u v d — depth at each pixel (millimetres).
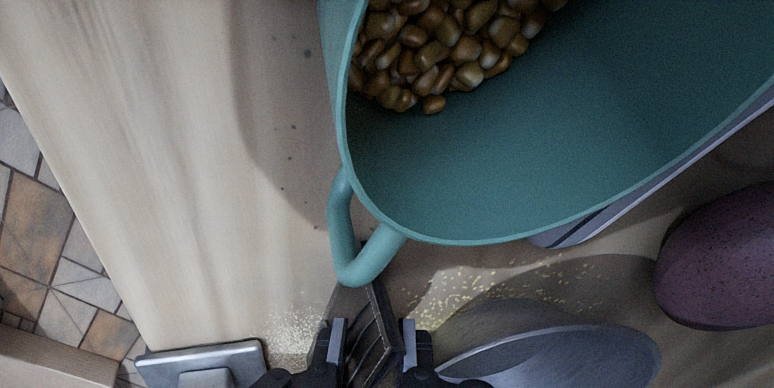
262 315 274
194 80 170
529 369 290
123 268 250
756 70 86
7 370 1809
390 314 186
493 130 139
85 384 1858
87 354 1662
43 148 196
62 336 1614
